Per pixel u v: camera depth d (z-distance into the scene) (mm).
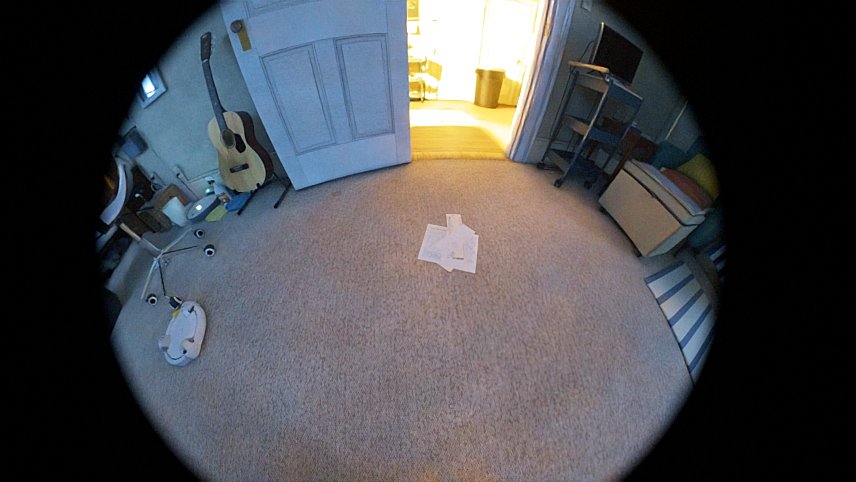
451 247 764
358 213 917
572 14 426
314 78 649
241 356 477
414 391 448
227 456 257
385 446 352
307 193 1063
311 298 632
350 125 900
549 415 364
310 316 589
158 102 485
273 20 375
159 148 718
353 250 769
